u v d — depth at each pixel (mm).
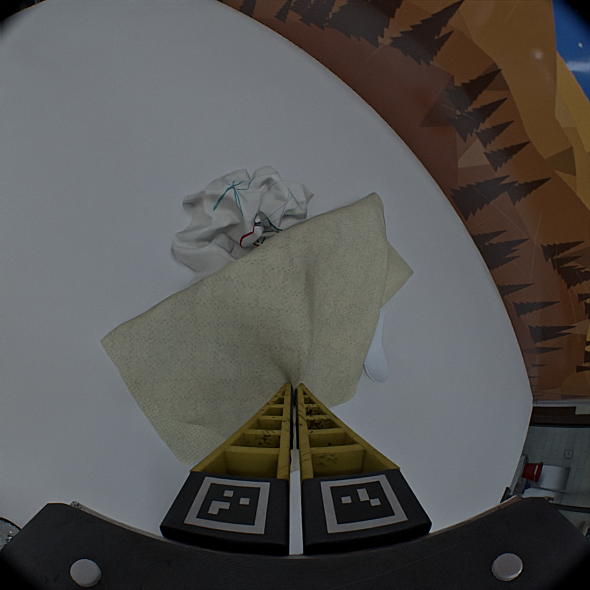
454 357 307
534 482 1147
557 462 1189
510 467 425
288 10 250
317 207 239
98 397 125
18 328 102
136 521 109
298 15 254
